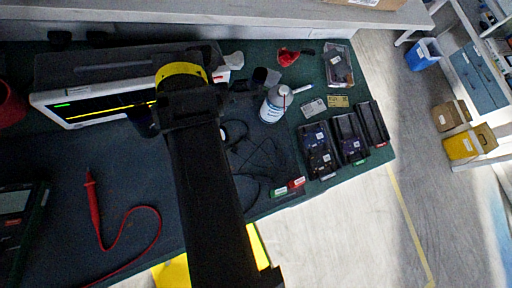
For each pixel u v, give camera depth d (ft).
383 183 5.457
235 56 2.456
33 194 1.390
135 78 1.578
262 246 3.826
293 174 2.269
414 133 6.672
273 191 1.954
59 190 1.514
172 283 3.143
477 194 6.837
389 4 1.903
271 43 2.815
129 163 1.733
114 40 2.036
